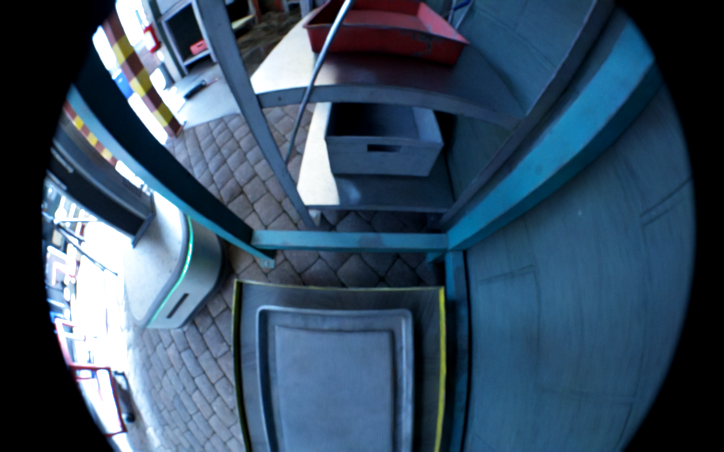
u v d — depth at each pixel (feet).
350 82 0.706
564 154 0.465
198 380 1.407
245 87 0.620
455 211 1.814
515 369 0.818
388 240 1.599
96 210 0.477
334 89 0.724
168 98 3.415
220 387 1.446
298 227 2.200
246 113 0.753
